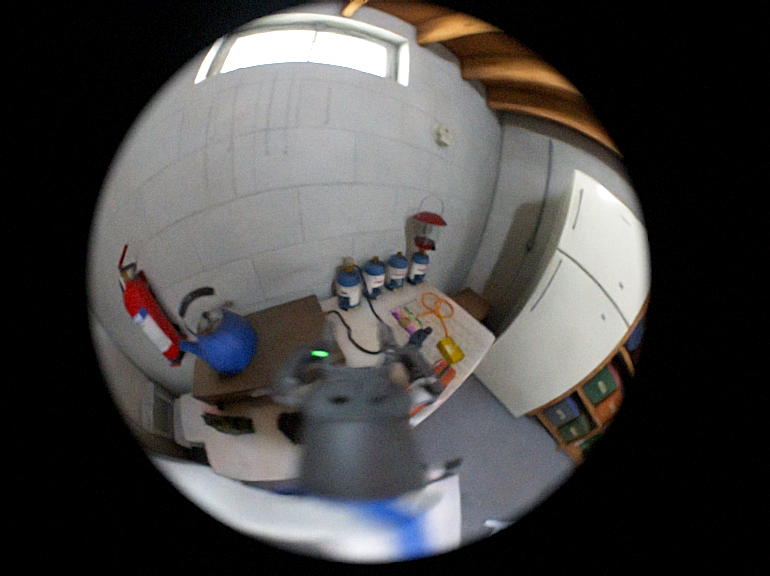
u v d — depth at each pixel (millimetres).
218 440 122
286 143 297
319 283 651
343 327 567
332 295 728
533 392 449
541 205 649
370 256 717
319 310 495
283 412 276
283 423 254
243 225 366
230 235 354
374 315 627
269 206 385
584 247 195
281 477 116
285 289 575
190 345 187
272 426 242
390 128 401
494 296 1342
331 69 160
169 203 152
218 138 162
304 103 231
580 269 237
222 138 171
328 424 52
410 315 633
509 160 734
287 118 244
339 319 597
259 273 480
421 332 430
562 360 305
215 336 231
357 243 640
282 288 565
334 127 329
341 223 553
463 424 663
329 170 417
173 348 226
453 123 465
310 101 234
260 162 292
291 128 273
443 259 1106
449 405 818
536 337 508
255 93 126
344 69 172
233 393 227
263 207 376
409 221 718
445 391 365
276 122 236
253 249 425
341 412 76
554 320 401
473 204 942
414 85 278
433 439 615
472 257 1464
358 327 572
